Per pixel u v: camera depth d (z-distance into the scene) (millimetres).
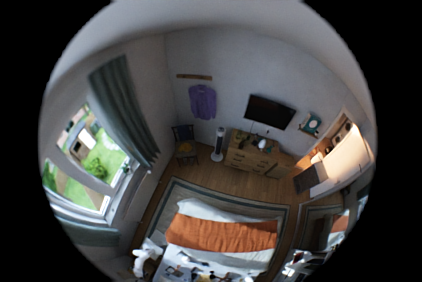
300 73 838
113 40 298
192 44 1057
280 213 1662
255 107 1395
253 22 342
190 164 2434
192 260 857
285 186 2045
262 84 1229
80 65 237
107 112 704
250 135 1941
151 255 846
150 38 808
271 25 283
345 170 784
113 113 707
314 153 2554
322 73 619
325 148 2555
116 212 984
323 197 1006
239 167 2226
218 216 1276
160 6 124
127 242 1055
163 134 2001
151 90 1326
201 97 1721
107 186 940
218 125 2152
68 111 328
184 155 2066
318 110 1034
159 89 1482
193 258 883
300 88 990
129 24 184
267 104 1282
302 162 2398
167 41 1051
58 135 239
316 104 995
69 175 372
